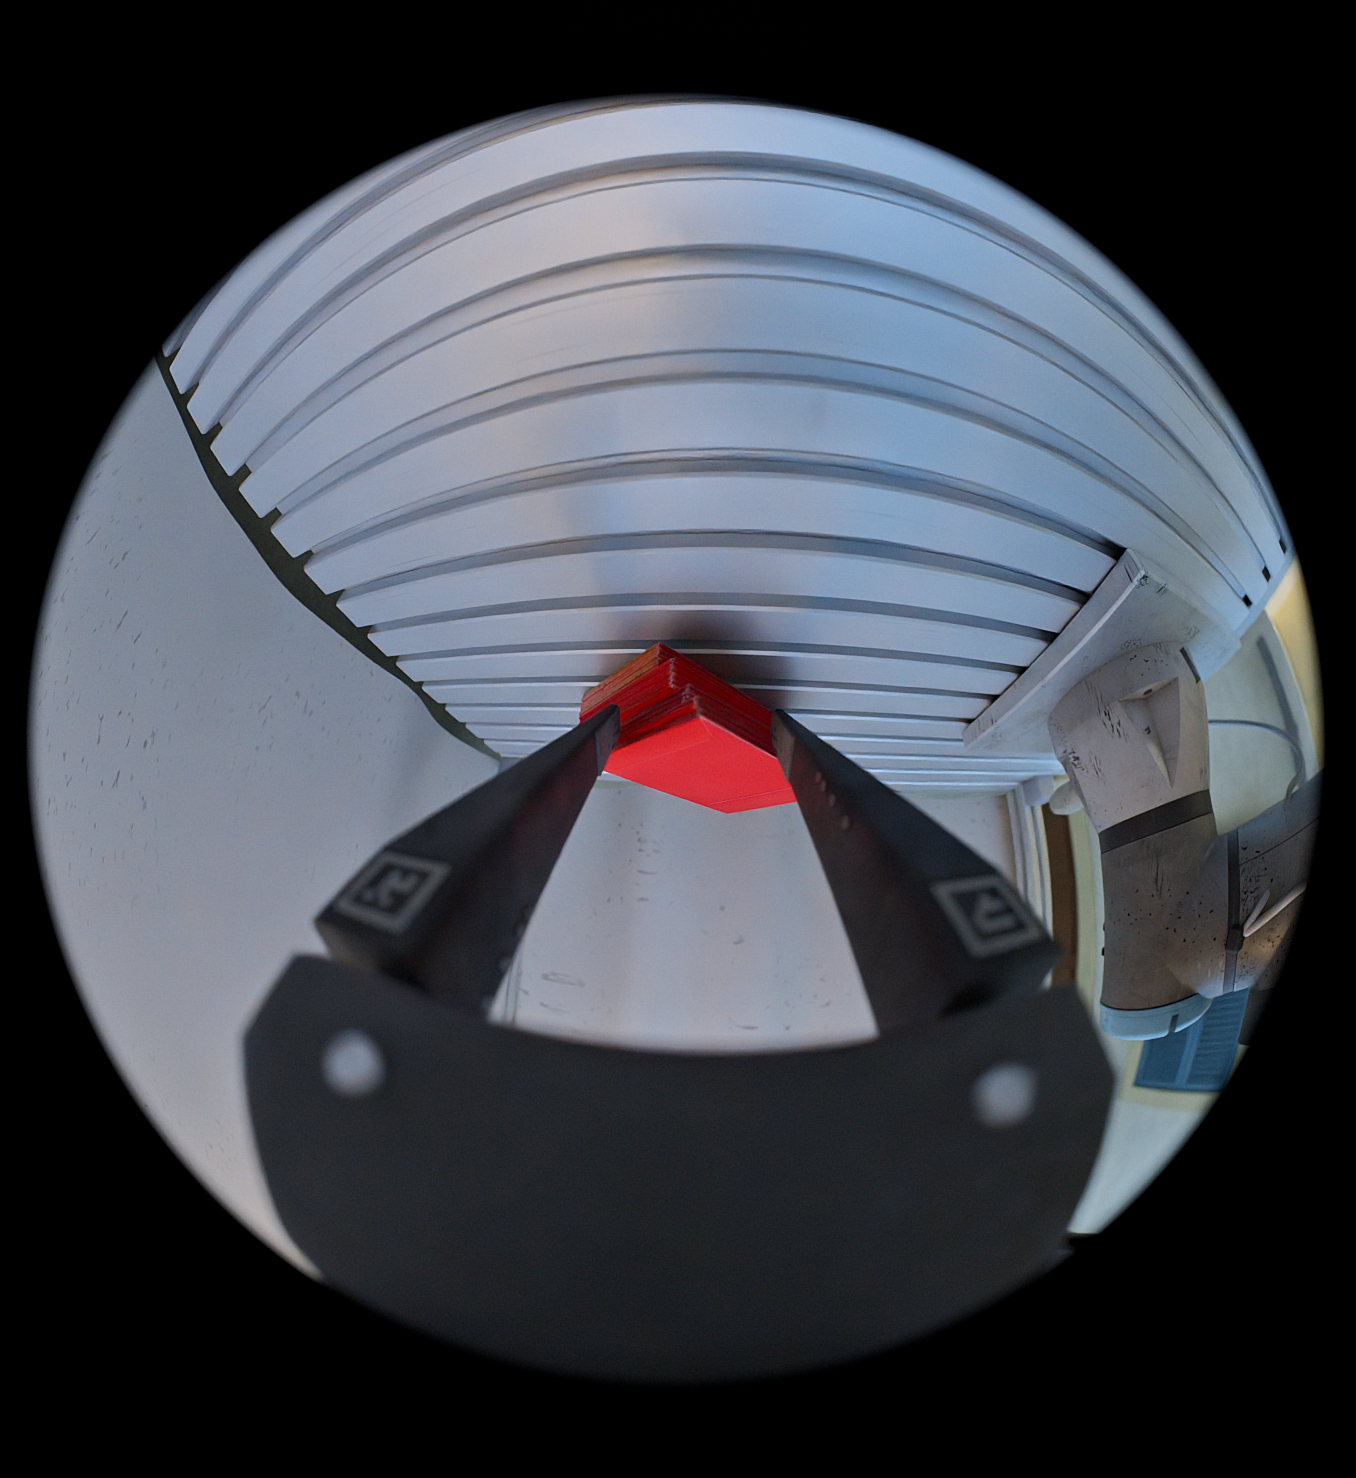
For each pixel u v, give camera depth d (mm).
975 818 373
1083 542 88
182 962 58
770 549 134
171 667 72
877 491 102
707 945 347
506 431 92
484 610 183
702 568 146
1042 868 286
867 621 160
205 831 96
